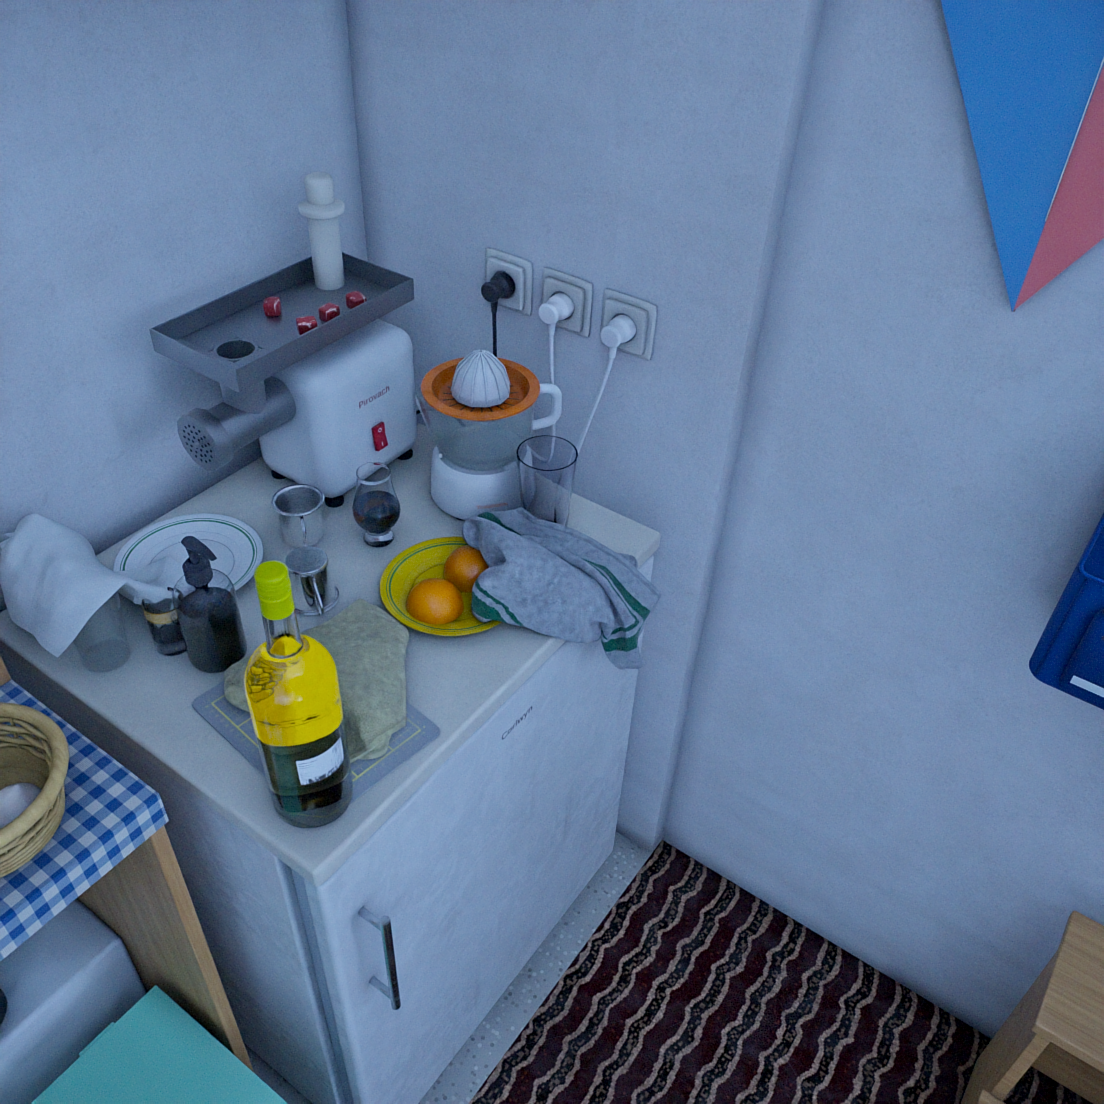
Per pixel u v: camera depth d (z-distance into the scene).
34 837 0.895
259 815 1.048
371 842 1.076
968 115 0.992
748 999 1.774
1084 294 1.033
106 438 1.313
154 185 1.221
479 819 1.303
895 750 1.518
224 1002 1.256
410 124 1.388
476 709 1.167
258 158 1.332
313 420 1.338
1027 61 0.939
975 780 1.456
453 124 1.345
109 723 1.142
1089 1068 1.537
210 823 1.131
